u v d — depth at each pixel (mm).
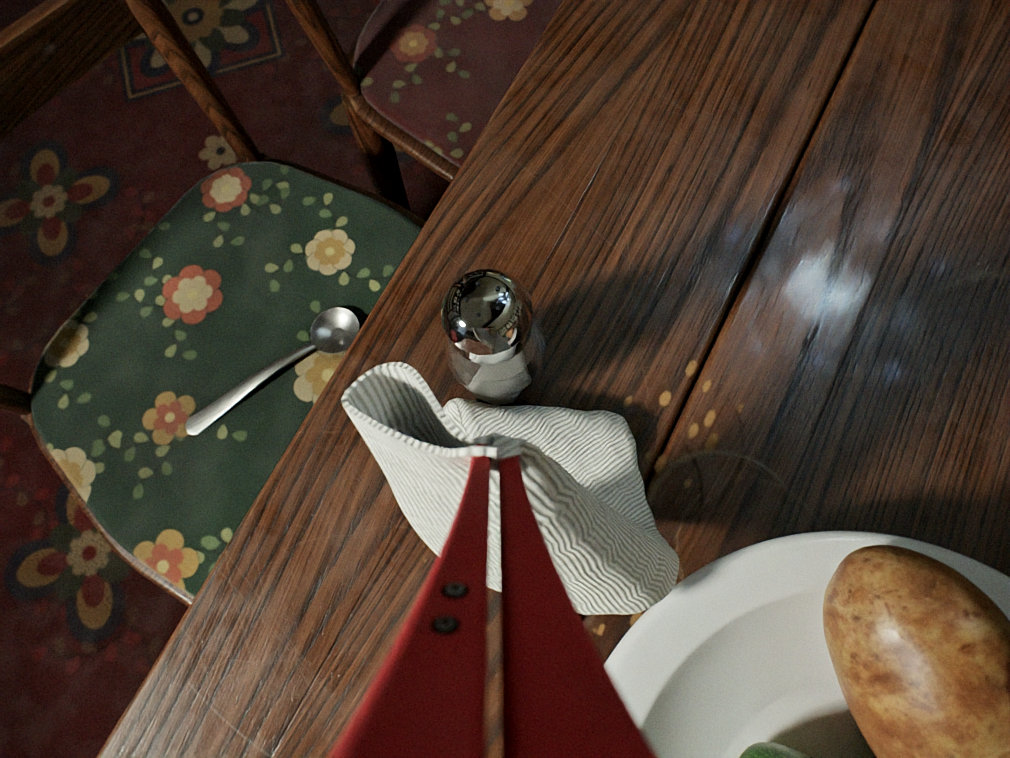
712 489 289
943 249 314
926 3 354
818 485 287
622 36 358
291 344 624
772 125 338
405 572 286
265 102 1252
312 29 621
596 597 223
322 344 617
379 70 706
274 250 653
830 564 249
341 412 308
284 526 294
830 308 309
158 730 274
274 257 651
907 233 318
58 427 613
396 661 78
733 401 299
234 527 579
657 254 321
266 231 659
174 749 271
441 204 335
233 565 291
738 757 250
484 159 341
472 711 71
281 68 1272
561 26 362
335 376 313
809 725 252
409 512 201
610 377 305
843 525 282
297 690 275
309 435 305
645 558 224
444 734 67
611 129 342
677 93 346
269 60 1279
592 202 331
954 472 286
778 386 300
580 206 331
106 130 1253
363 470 299
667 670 242
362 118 717
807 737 250
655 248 322
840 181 327
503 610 92
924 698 200
